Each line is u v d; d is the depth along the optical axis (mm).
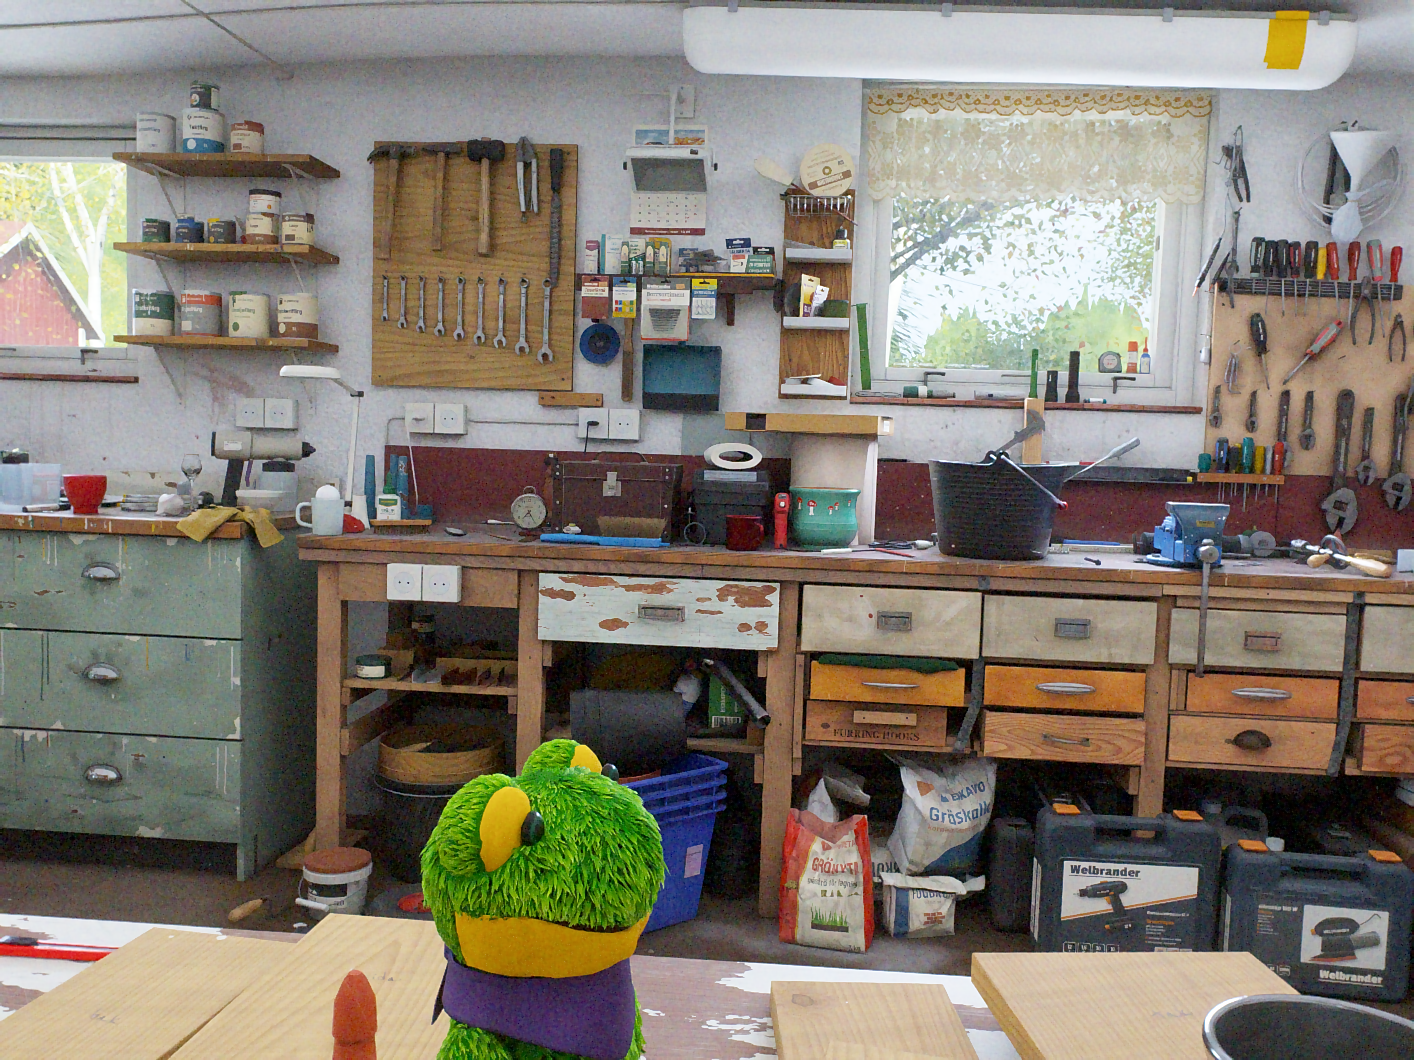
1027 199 3296
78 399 3570
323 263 3461
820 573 2802
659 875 505
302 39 3243
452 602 2901
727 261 3359
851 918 2701
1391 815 2910
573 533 2942
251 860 3063
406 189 3407
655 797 2704
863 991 825
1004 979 759
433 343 3431
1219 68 2755
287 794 3257
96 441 3574
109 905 2849
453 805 481
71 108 3508
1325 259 3163
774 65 2876
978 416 3324
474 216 3394
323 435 3506
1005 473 2778
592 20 3072
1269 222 3215
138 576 2974
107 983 802
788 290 3245
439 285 3409
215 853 3086
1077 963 787
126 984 801
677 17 3030
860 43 2802
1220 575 2710
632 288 3233
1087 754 2752
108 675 2977
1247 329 3218
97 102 3500
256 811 3079
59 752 3027
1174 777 3343
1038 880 2683
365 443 3496
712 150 3136
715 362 3369
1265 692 2746
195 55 3343
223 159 3261
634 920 494
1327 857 2598
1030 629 2773
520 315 3401
